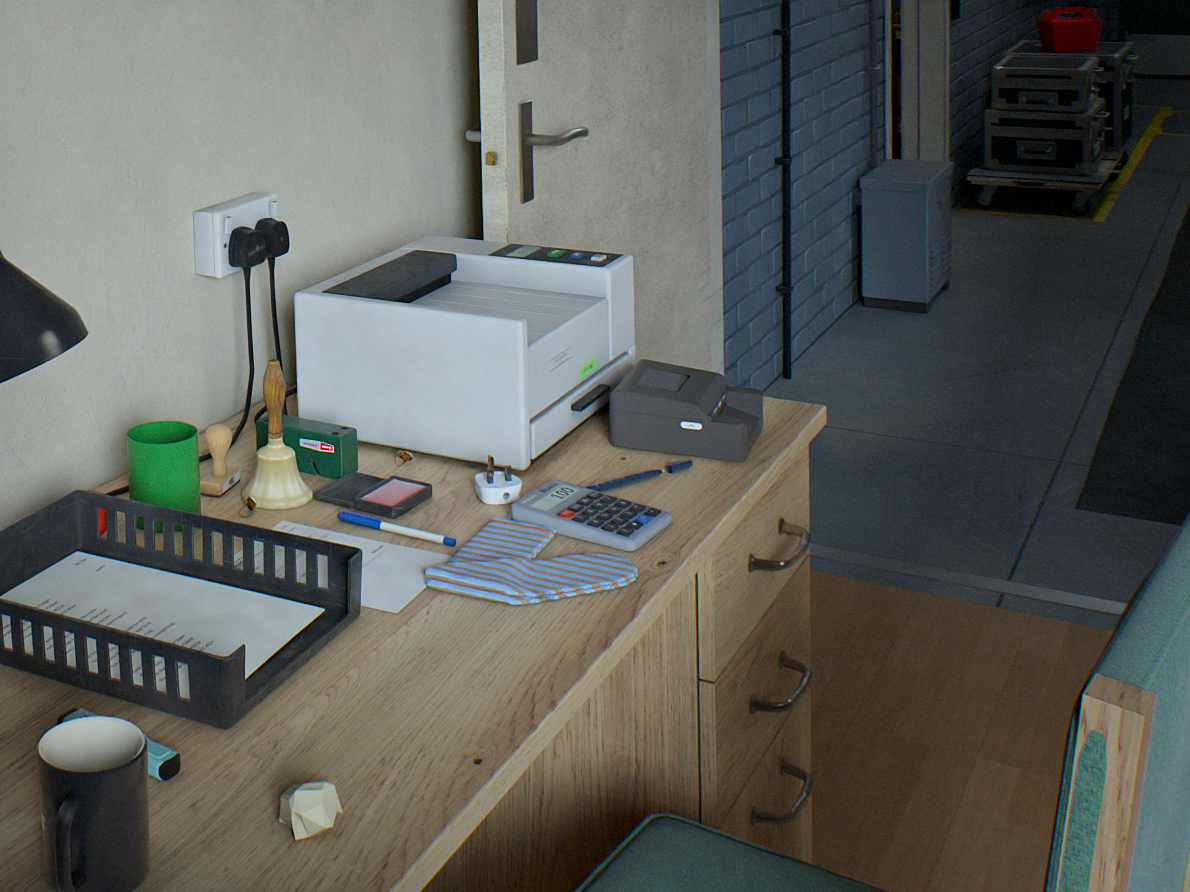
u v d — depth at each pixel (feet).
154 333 6.749
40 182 6.136
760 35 14.546
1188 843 4.342
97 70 6.412
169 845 3.945
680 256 10.658
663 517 5.719
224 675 4.448
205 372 7.062
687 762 6.014
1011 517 11.744
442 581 5.297
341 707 4.572
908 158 21.879
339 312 6.668
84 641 4.703
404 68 8.552
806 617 6.991
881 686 9.414
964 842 7.892
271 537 5.304
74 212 6.306
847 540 11.459
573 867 6.318
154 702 4.590
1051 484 12.329
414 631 5.016
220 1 7.119
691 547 5.555
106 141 6.466
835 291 16.916
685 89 10.695
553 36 8.853
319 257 7.853
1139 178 23.696
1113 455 12.819
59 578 5.448
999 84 22.025
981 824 8.033
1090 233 20.398
